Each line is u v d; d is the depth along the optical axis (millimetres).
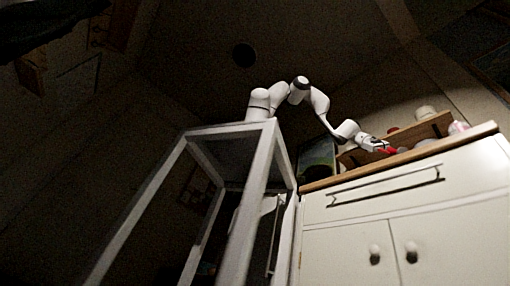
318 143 1811
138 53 2337
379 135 1337
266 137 530
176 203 2242
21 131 1328
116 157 2026
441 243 414
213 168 848
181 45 2201
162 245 1958
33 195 1451
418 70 1398
